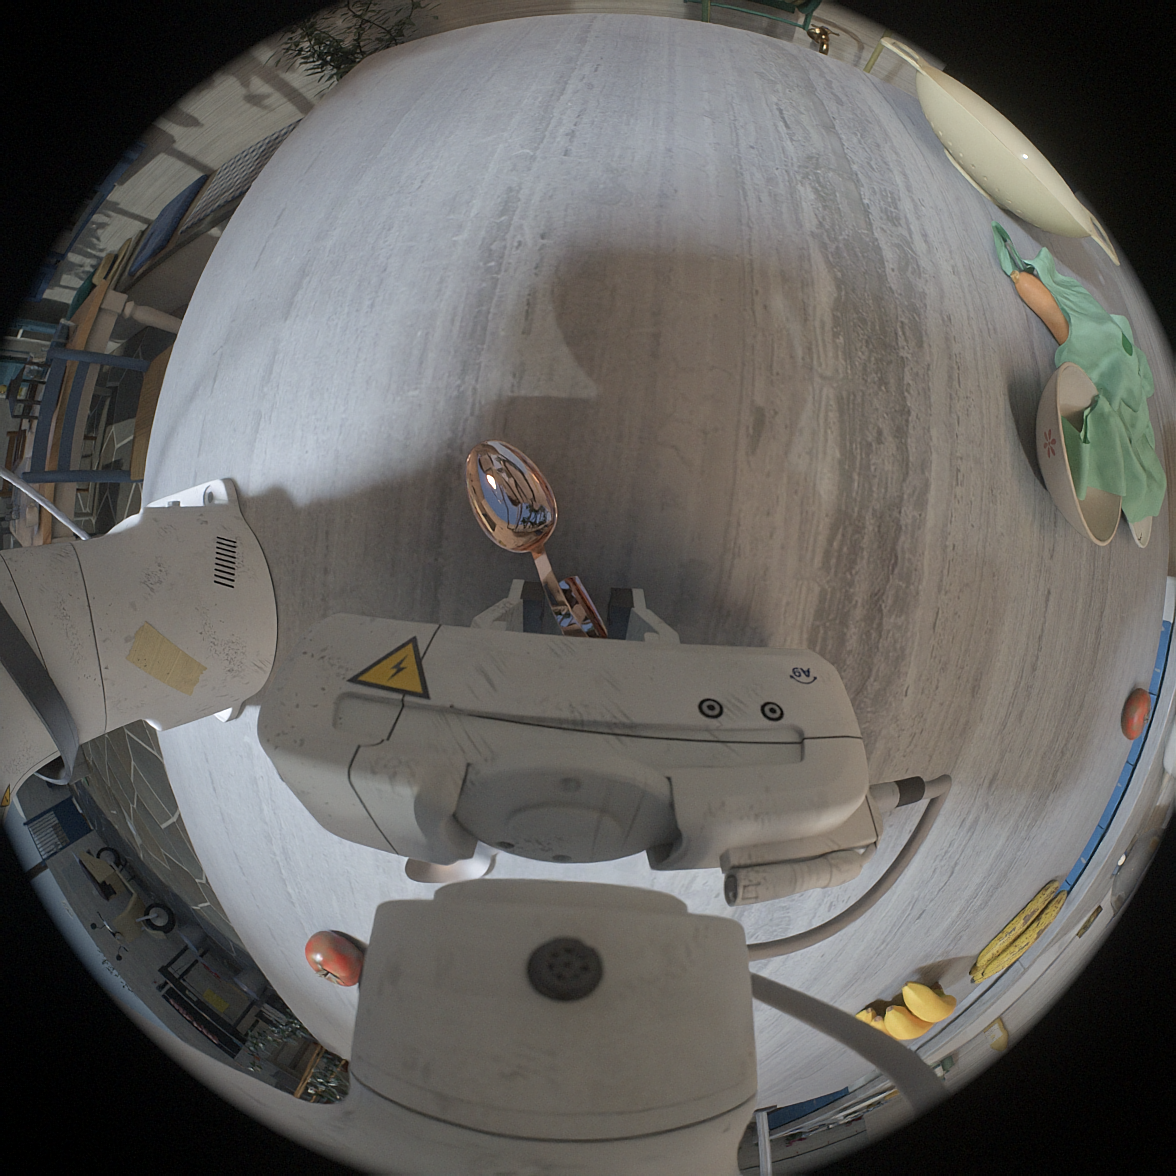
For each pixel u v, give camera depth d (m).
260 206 0.210
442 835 0.101
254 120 0.401
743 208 0.188
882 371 0.193
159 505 0.237
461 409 0.218
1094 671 0.187
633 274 0.201
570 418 0.214
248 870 0.287
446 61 0.174
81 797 1.954
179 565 0.172
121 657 0.120
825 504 0.206
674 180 0.189
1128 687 0.176
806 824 0.098
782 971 0.244
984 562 0.198
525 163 0.195
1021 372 0.175
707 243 0.194
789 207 0.184
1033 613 0.195
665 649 0.150
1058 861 0.206
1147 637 0.164
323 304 0.217
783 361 0.200
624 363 0.208
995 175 0.089
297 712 0.105
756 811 0.098
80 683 0.089
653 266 0.199
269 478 0.233
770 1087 0.290
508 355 0.212
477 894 0.069
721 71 0.160
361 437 0.224
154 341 1.121
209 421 0.234
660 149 0.185
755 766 0.111
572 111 0.184
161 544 0.163
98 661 0.103
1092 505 0.149
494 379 0.214
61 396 0.372
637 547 0.218
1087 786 0.194
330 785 0.091
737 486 0.210
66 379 0.369
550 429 0.215
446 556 0.227
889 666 0.211
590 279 0.203
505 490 0.219
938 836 0.219
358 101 0.187
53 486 0.436
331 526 0.231
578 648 0.147
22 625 0.052
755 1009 0.253
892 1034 0.175
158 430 0.241
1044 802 0.205
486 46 0.168
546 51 0.168
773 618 0.215
